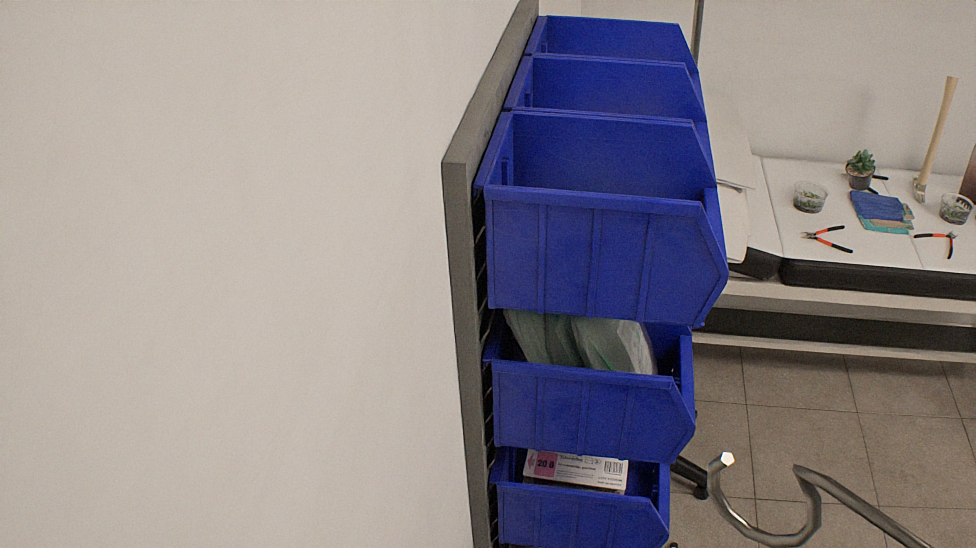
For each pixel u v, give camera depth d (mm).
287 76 293
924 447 2232
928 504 2054
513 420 746
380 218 432
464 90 630
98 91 180
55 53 162
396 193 460
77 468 182
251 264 278
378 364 451
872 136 2160
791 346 2320
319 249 344
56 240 170
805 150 2235
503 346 754
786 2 1971
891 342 2614
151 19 199
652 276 609
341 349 384
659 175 701
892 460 2202
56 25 160
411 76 469
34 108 157
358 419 420
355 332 404
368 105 393
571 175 718
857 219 1954
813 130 2189
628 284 618
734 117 2036
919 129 2113
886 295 1839
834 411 2388
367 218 409
